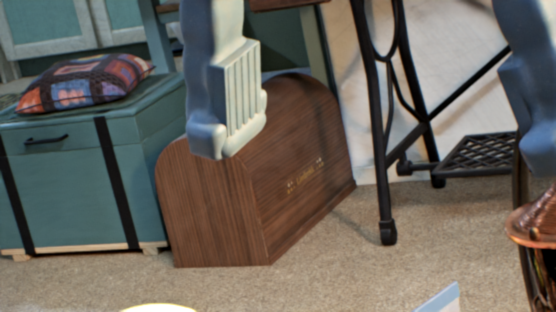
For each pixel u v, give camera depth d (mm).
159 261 2924
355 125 3055
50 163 2990
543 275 563
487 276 2406
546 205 563
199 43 476
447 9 2833
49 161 2989
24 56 5558
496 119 2892
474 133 2930
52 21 5424
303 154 2860
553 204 560
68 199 3012
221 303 2593
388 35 2920
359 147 3075
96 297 2798
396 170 2748
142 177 2890
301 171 2852
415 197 2924
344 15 2947
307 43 3068
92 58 3075
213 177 2698
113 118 2861
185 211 2771
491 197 2806
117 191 2936
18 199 3078
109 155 2903
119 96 2904
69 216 3033
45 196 3039
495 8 401
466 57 2861
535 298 599
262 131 2753
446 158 2665
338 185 3010
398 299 2403
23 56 5560
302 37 3829
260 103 504
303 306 2479
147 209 2922
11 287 2997
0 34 5564
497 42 2815
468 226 2673
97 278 2914
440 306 525
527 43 402
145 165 2872
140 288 2786
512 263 2436
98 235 3019
